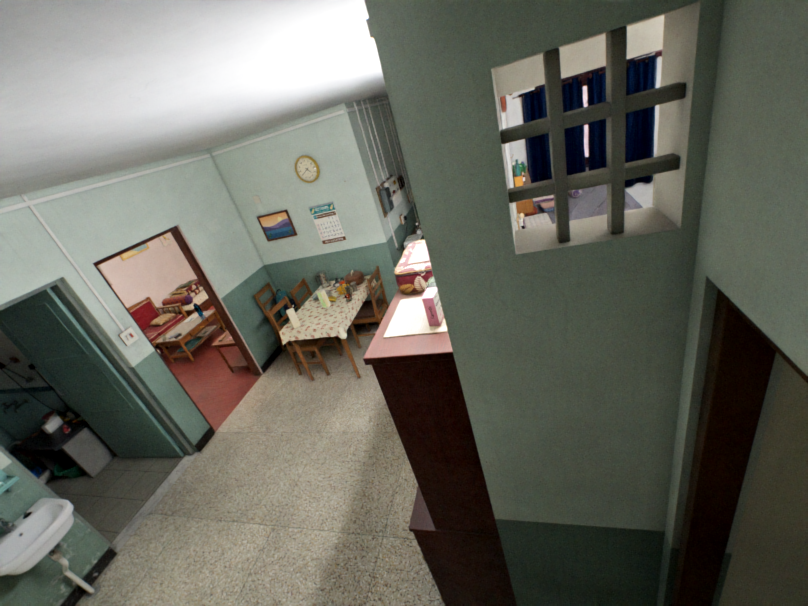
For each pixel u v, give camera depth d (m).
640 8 0.558
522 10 0.590
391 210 4.538
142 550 3.011
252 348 4.768
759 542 1.086
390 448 3.230
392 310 1.435
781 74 0.441
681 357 0.838
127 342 3.297
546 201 5.589
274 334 5.200
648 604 1.388
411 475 2.937
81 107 0.896
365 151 4.227
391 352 1.186
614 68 0.619
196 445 3.842
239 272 4.703
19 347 3.415
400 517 2.659
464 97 0.671
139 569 2.868
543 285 0.824
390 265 4.697
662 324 0.808
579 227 0.834
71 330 3.136
